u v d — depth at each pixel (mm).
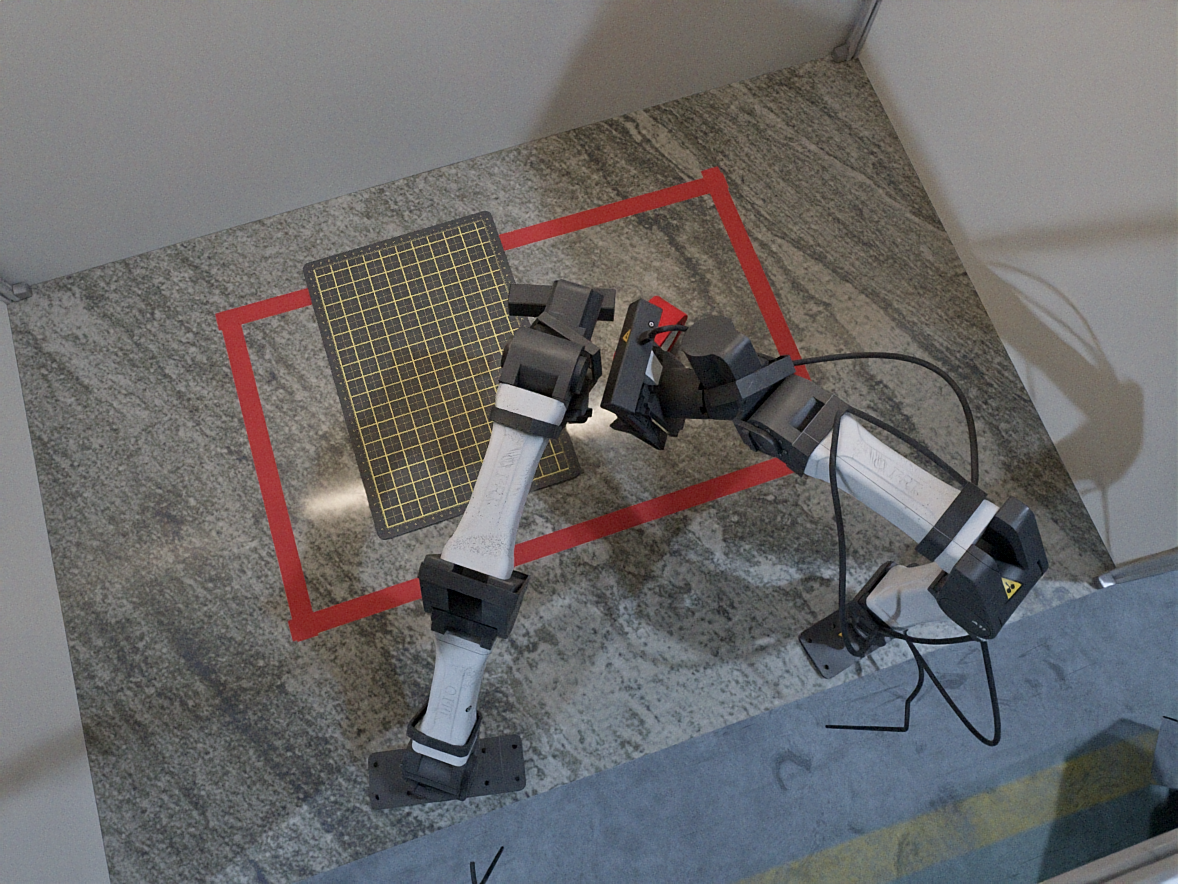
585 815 1854
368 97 1245
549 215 1423
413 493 1292
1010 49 1151
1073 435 1273
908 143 1445
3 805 993
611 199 1432
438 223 1417
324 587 1257
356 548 1272
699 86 1473
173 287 1382
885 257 1407
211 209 1355
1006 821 1858
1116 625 1972
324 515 1285
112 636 1236
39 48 1004
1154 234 1020
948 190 1379
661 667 1230
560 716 1211
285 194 1380
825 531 1285
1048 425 1322
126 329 1362
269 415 1326
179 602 1249
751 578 1266
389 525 1279
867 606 1106
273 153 1287
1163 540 1163
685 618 1249
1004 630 1967
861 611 1120
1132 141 1008
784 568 1270
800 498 1298
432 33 1175
